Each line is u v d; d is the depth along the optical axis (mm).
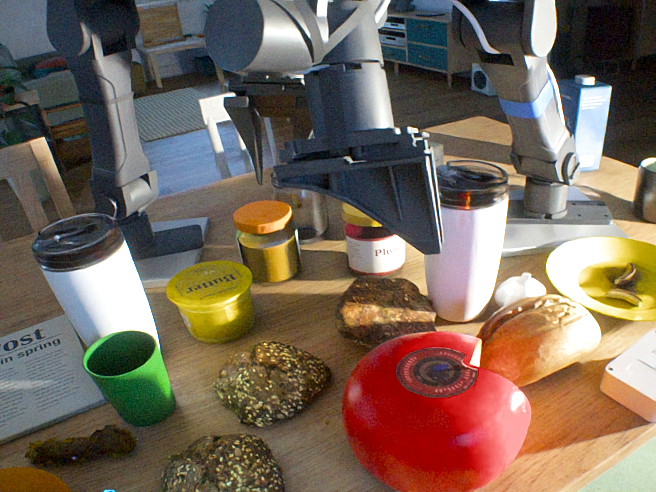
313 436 501
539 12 484
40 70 4222
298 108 444
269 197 976
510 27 498
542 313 514
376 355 438
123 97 638
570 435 470
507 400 382
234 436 475
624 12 4053
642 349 506
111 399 493
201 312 595
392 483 403
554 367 493
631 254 700
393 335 573
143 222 776
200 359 610
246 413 511
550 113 639
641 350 505
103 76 599
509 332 509
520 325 508
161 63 5538
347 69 362
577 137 919
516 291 610
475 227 528
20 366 606
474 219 523
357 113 360
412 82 4464
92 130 663
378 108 365
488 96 3940
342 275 737
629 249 706
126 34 598
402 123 3489
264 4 293
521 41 502
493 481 438
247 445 458
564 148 690
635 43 4380
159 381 502
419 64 4343
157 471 475
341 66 352
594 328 514
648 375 478
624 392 483
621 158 2753
